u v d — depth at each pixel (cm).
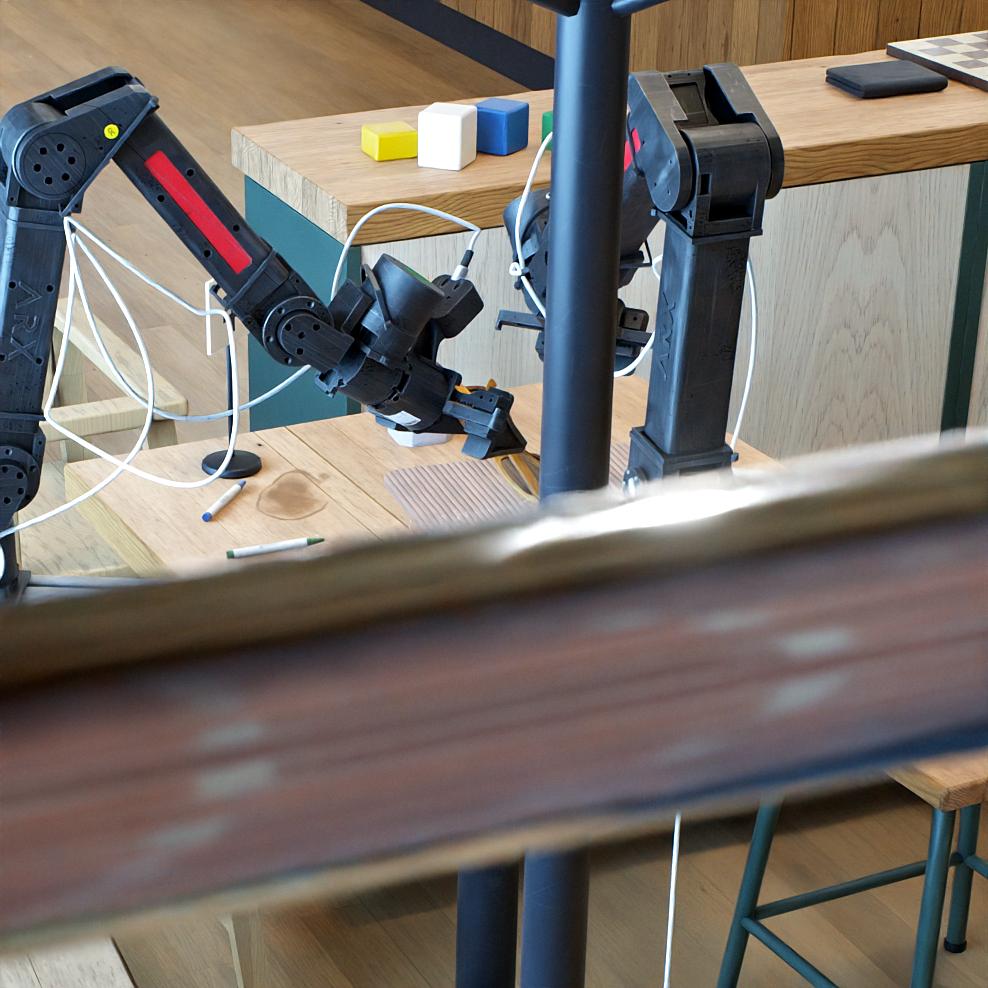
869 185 299.6
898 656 16.9
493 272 287.6
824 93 313.4
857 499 17.1
